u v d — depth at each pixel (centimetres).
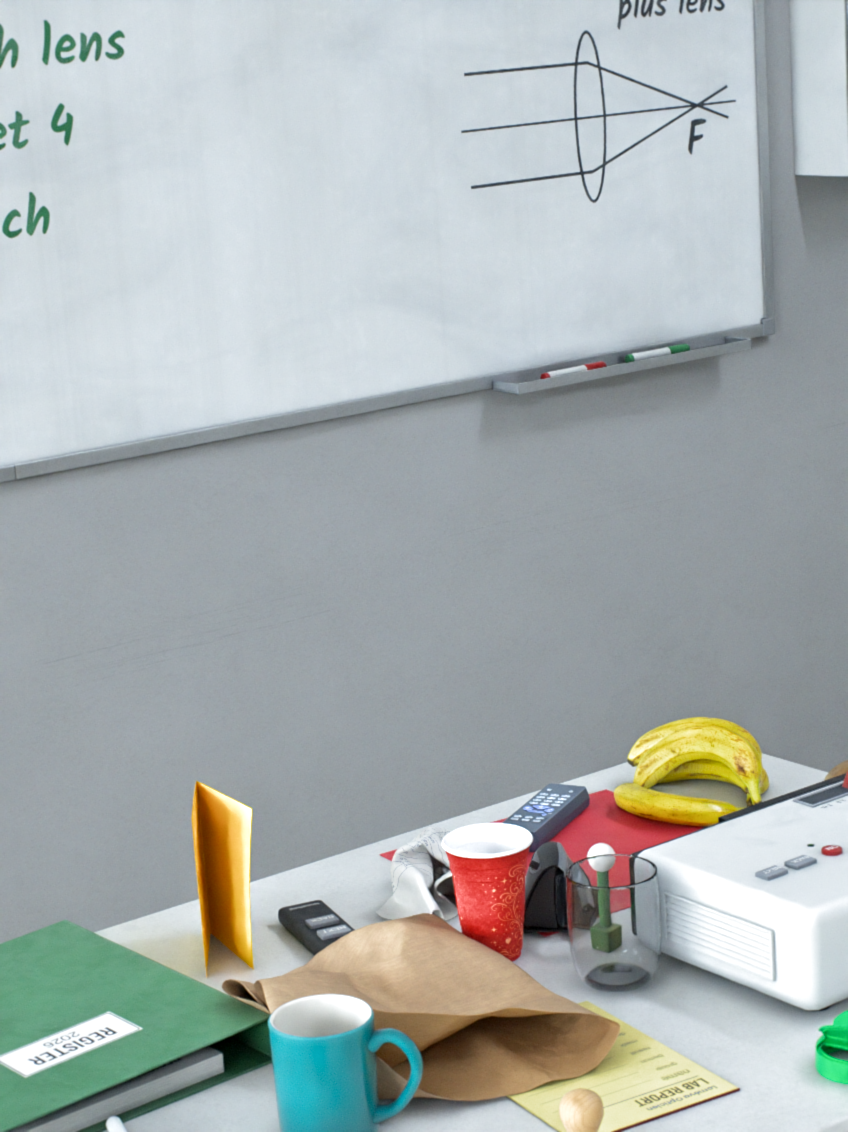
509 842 215.6
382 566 385.8
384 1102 188.3
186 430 358.1
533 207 391.5
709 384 423.2
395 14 369.7
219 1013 197.2
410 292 379.2
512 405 397.0
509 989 205.5
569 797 247.9
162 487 358.9
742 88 415.4
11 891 353.5
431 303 382.0
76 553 351.8
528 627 406.2
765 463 434.4
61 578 350.9
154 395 353.9
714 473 427.1
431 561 391.6
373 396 377.8
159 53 346.1
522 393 398.0
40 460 343.7
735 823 215.6
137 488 356.4
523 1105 185.7
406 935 207.2
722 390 425.3
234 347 361.0
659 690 426.8
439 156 378.7
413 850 227.4
